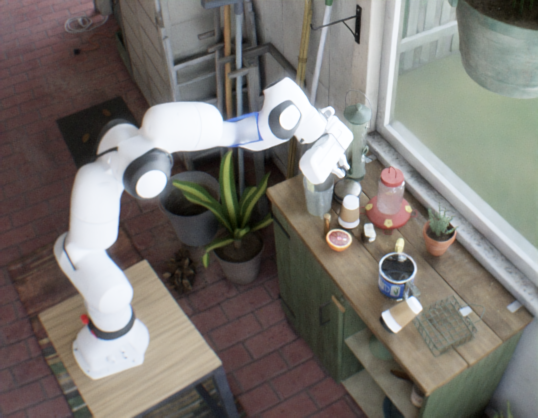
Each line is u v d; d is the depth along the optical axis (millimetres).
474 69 870
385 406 2059
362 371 2206
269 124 1527
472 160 1896
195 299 2485
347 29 2149
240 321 2427
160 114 1291
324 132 1712
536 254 1770
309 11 2315
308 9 2299
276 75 2819
